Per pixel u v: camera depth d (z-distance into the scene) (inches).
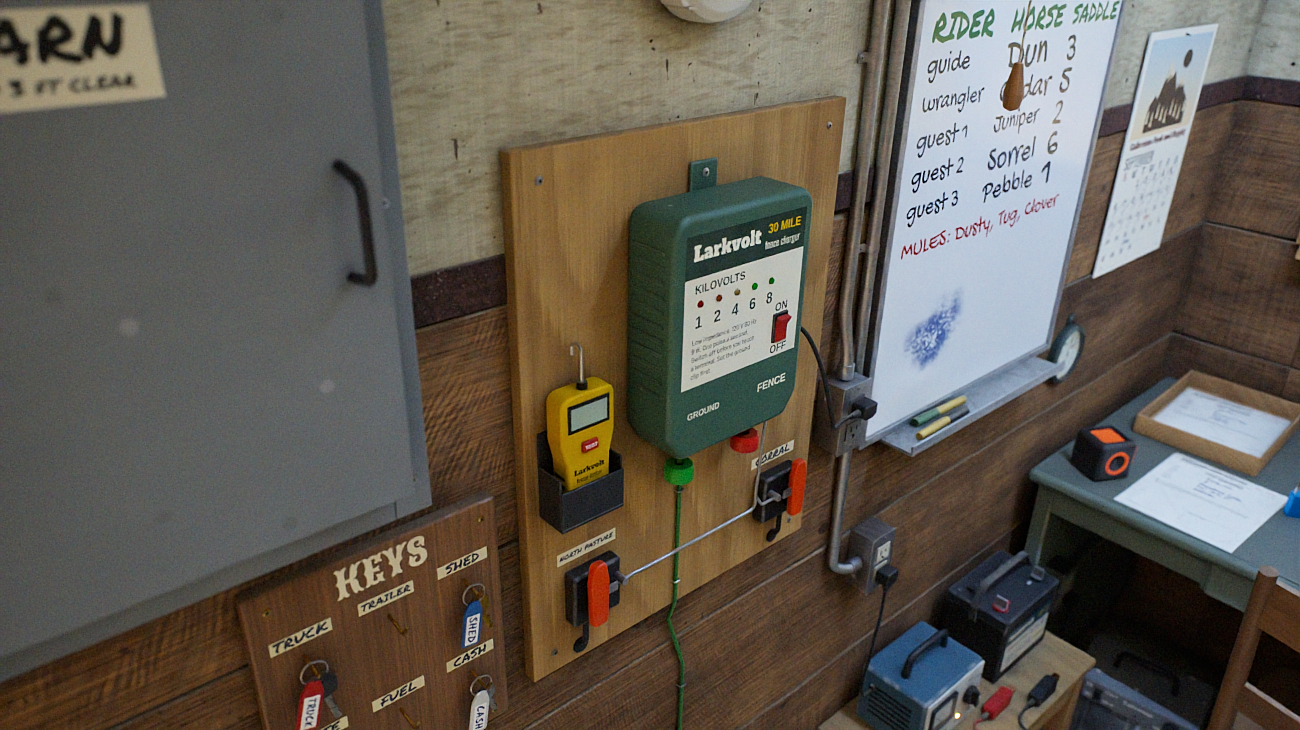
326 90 23.88
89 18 19.99
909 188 51.13
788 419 50.47
